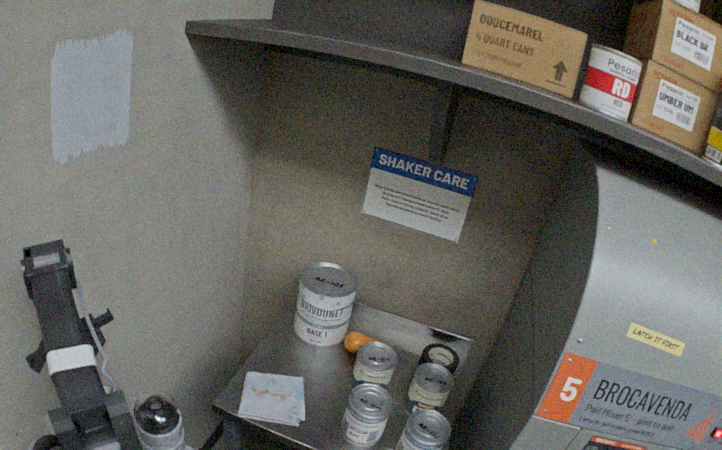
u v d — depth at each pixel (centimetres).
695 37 59.9
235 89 115.1
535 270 108.9
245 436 185.1
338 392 119.2
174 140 97.4
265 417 105.7
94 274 83.5
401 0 105.6
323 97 124.1
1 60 46.3
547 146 109.2
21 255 62.3
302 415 108.9
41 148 60.7
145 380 113.2
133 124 81.9
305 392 117.1
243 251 154.3
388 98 118.4
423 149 121.3
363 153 127.4
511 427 78.8
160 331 115.4
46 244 48.6
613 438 66.2
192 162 107.7
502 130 111.8
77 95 64.5
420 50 91.6
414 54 77.3
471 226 125.8
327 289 127.2
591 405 66.2
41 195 63.8
